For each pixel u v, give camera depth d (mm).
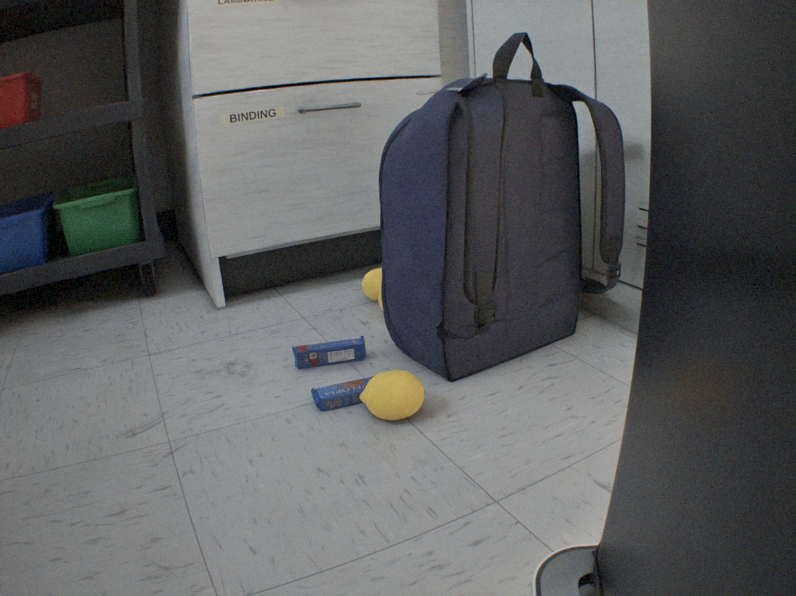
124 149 1593
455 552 512
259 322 1076
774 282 160
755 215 173
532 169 792
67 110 1460
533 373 839
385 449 683
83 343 1010
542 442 674
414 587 472
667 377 277
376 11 1105
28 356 956
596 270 1003
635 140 849
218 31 969
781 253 155
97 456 662
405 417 730
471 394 795
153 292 1230
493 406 761
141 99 1054
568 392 780
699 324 232
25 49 1323
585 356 877
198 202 1130
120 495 590
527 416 732
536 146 786
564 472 615
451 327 799
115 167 1595
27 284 1036
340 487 616
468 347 823
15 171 1428
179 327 1069
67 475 618
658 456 283
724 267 204
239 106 1038
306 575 489
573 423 706
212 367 905
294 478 633
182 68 1074
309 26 1051
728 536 180
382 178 826
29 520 527
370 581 481
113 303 1220
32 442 681
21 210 1273
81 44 1414
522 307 858
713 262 215
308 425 739
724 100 189
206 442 702
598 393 770
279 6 1008
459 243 761
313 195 1169
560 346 916
